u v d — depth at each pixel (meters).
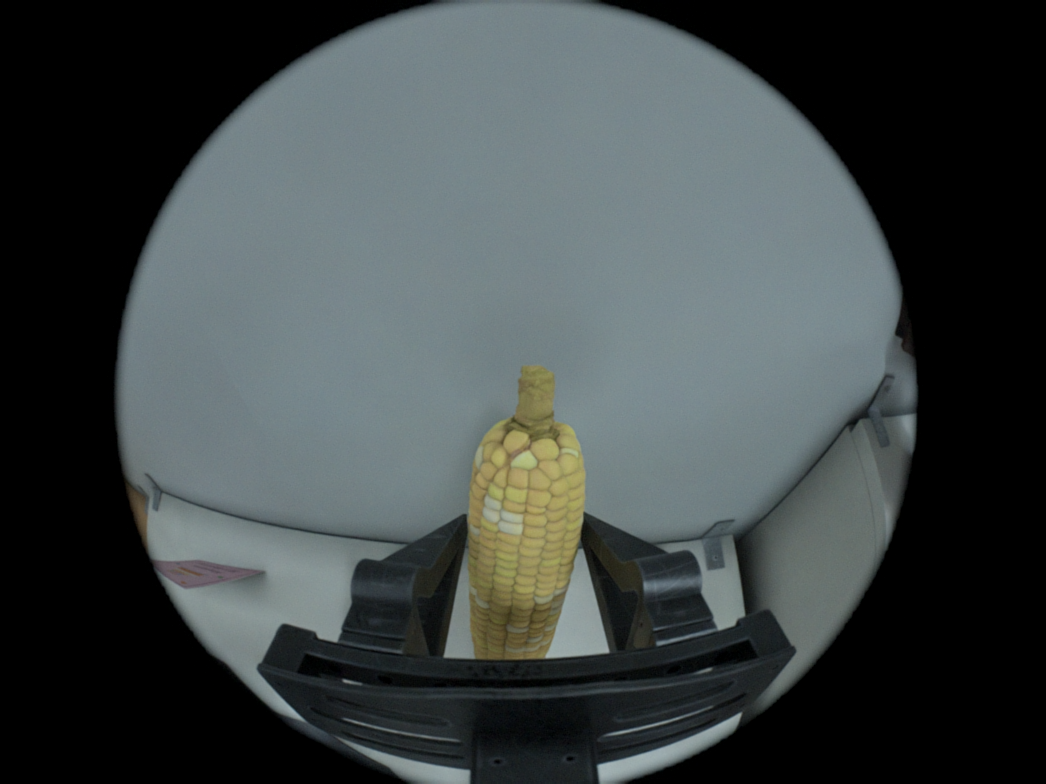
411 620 0.100
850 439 0.231
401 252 0.151
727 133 0.106
